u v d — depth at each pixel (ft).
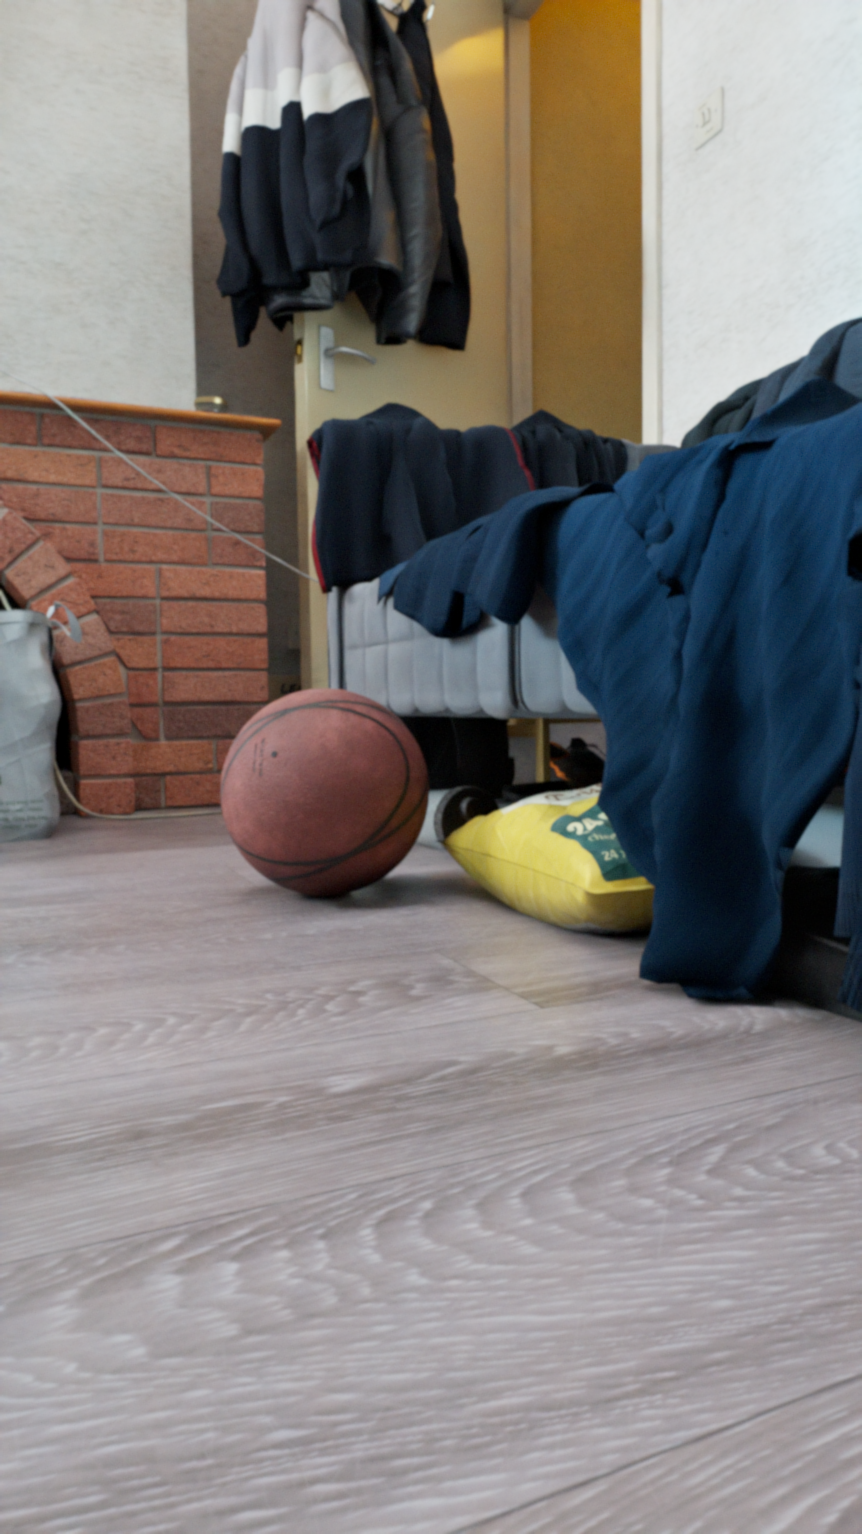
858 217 5.629
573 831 3.079
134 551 6.885
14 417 6.534
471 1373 1.073
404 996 2.463
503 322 9.439
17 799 5.432
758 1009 2.323
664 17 7.132
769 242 6.264
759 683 2.257
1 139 7.068
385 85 7.754
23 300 7.169
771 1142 1.624
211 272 8.725
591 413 10.362
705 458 2.511
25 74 7.113
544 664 3.183
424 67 8.063
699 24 6.794
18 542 6.288
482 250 9.214
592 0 10.164
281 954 2.896
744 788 2.321
